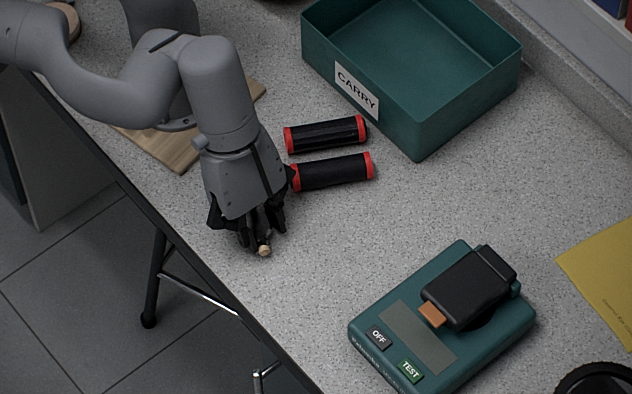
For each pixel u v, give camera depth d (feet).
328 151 7.019
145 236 10.096
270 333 6.534
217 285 6.721
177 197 6.901
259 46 7.344
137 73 6.024
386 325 6.379
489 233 6.777
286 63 7.287
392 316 6.398
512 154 6.996
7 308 9.825
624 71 6.750
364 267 6.697
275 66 7.279
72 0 7.455
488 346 6.321
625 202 6.851
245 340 9.683
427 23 7.386
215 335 9.704
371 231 6.792
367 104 6.998
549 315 6.557
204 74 5.996
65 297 9.863
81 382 9.542
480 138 7.045
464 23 7.218
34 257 10.026
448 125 6.914
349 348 6.491
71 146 9.696
